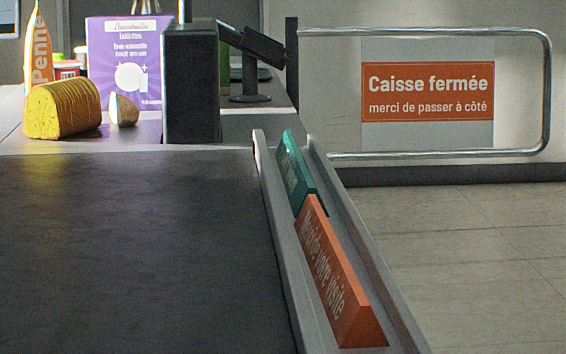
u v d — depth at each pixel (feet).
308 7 16.497
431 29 9.080
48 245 3.819
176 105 5.657
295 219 4.133
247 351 2.811
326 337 2.895
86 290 3.317
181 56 5.603
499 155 9.362
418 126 9.288
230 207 4.346
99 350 2.818
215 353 2.798
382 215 15.414
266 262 3.597
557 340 10.412
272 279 3.415
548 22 16.785
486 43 9.166
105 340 2.891
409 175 17.169
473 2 16.640
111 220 4.162
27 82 6.846
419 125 9.286
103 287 3.346
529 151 9.372
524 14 16.733
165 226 4.066
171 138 5.694
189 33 5.584
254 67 7.143
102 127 6.253
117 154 5.465
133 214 4.251
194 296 3.257
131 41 6.760
